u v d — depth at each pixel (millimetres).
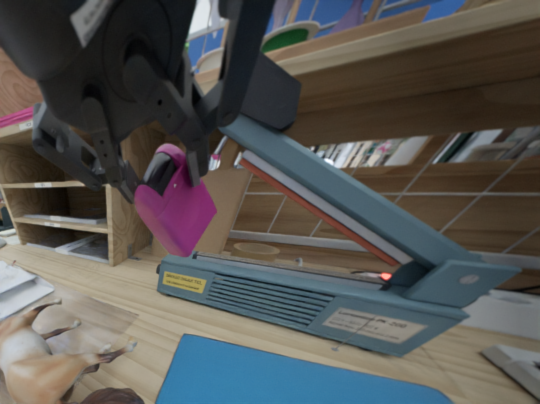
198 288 303
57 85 88
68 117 102
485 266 159
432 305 184
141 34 71
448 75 224
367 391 151
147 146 419
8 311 310
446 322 179
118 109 97
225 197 387
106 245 603
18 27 57
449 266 168
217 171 370
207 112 102
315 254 518
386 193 380
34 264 508
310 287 222
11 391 139
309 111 335
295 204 486
